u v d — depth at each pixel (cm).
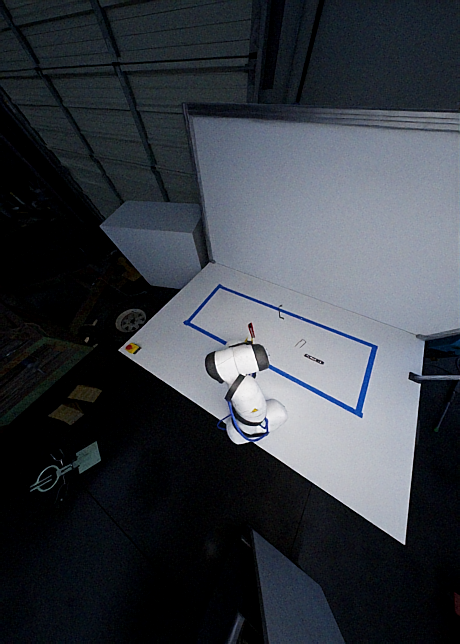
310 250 89.3
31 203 322.1
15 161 276.1
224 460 131.6
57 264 266.8
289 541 108.9
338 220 70.5
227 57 87.5
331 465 73.3
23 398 116.7
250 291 126.8
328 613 79.0
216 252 132.4
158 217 144.7
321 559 104.5
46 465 134.9
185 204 154.7
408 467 71.9
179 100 112.4
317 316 112.8
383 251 72.1
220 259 137.9
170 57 95.5
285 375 93.8
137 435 142.7
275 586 77.5
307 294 121.2
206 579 102.5
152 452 136.2
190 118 65.0
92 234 307.5
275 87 88.3
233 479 125.6
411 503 115.2
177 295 127.9
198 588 100.9
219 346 104.7
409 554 104.0
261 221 89.0
